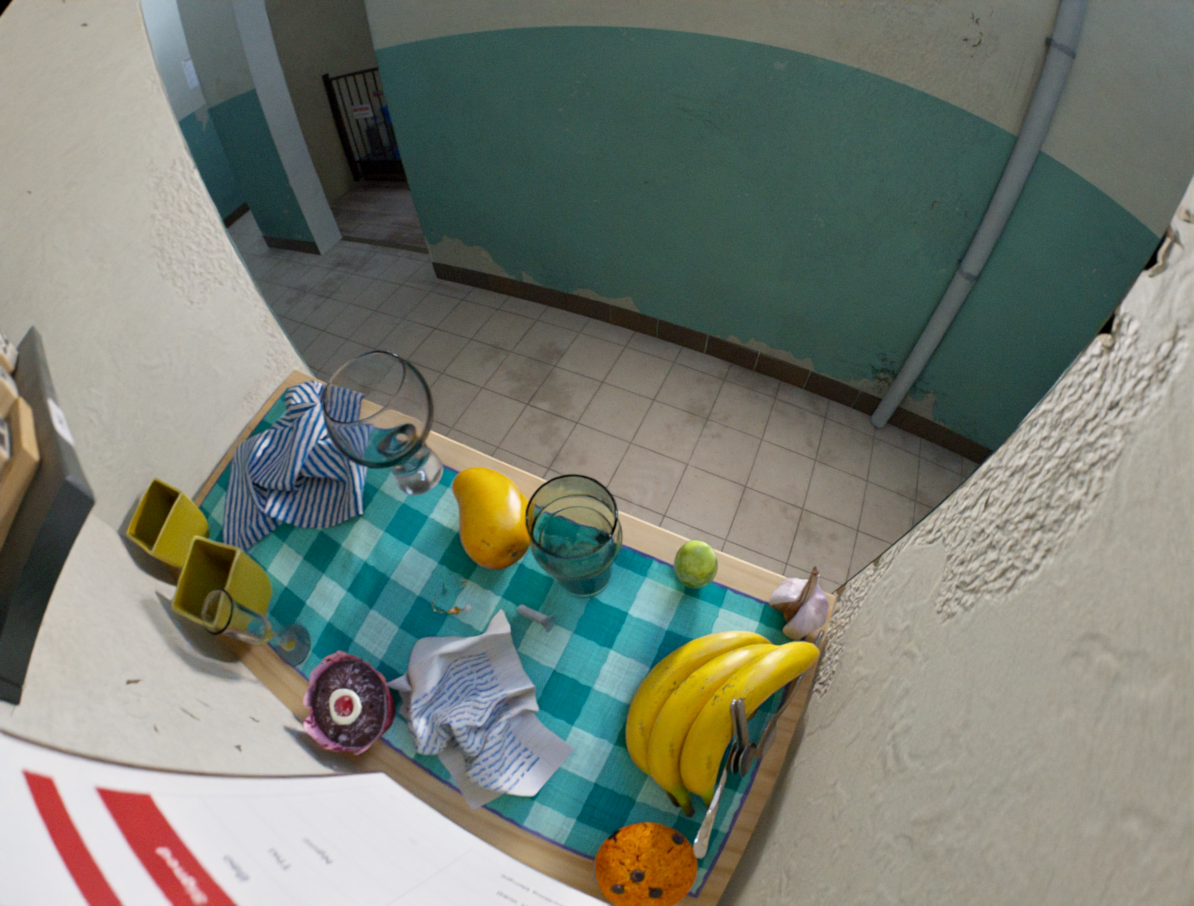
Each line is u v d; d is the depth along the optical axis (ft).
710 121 3.455
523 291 6.332
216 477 1.657
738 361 5.746
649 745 1.090
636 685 1.300
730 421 5.359
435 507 1.597
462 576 1.469
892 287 3.975
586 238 5.167
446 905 0.407
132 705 0.495
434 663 1.188
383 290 6.759
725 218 4.247
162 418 1.342
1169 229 0.267
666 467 5.046
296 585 1.425
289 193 6.305
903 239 3.527
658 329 5.898
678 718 1.078
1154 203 1.671
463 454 1.714
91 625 0.561
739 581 1.468
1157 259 0.305
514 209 5.180
